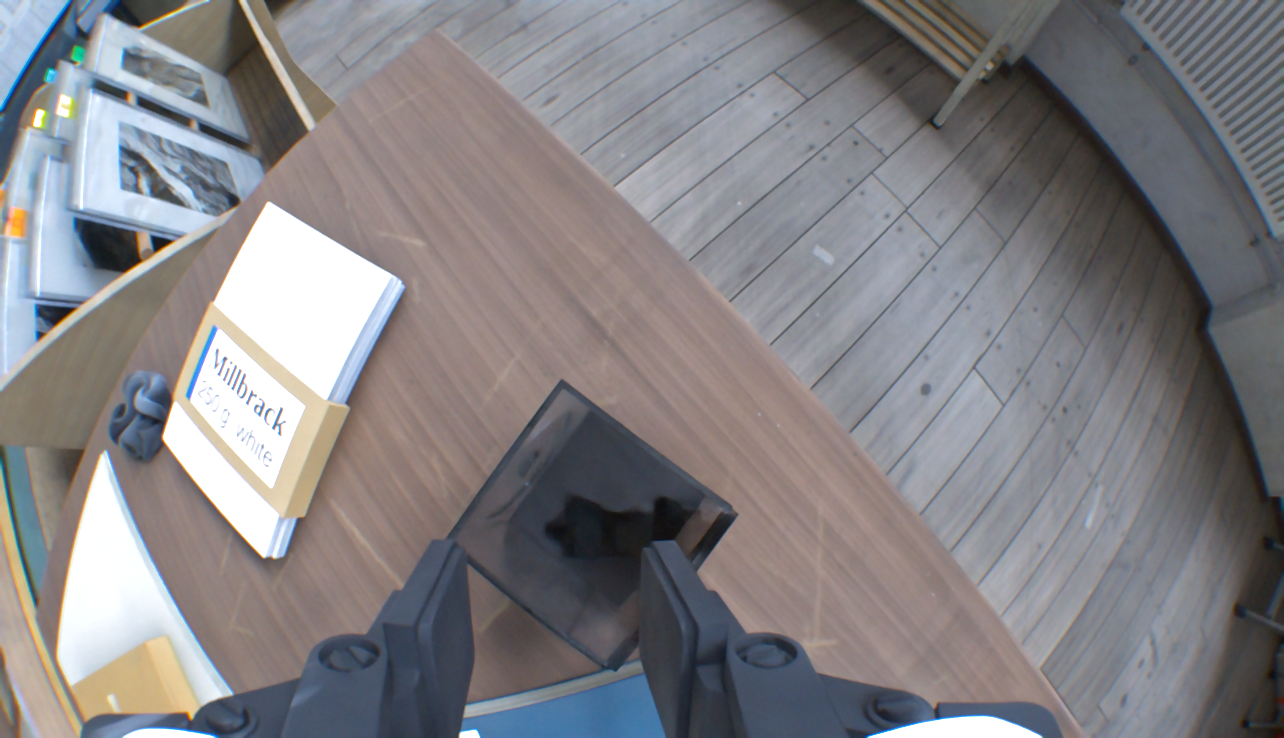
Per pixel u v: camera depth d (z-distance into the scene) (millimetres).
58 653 197
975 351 1171
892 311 1193
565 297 266
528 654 232
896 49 1360
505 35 1377
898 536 241
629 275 268
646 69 1334
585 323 263
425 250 273
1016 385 1152
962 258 1219
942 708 56
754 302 1199
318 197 283
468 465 251
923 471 1120
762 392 256
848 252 1221
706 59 1340
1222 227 930
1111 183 1279
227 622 230
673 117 1299
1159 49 751
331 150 290
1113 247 1230
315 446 235
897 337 1181
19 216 217
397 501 247
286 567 239
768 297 1201
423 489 248
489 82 295
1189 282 1189
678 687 72
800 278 1209
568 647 233
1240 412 1055
